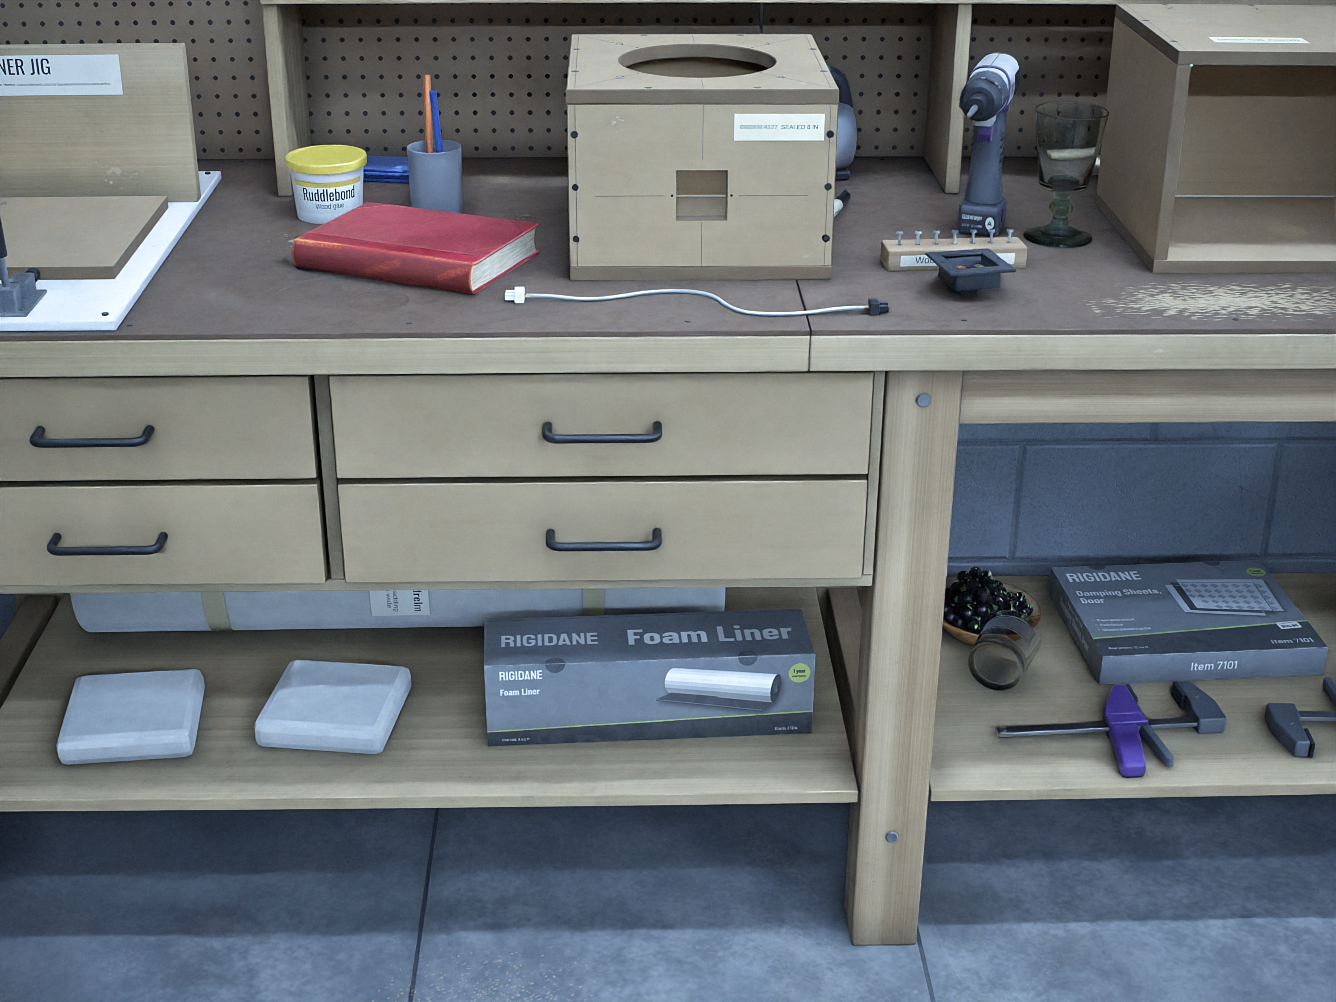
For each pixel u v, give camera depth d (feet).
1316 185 7.755
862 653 7.325
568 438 6.470
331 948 7.712
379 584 6.917
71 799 7.323
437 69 8.234
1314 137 7.663
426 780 7.464
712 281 6.870
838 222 7.555
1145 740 7.757
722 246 6.827
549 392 6.533
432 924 7.861
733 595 8.897
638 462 6.664
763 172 6.708
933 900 8.028
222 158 8.380
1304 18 7.210
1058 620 8.690
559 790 7.407
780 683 7.675
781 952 7.709
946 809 8.647
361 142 8.369
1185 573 8.813
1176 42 6.751
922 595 7.009
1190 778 7.501
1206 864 8.264
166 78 7.410
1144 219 7.088
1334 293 6.803
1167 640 8.229
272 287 6.787
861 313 6.562
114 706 7.708
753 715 7.734
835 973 7.589
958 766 7.576
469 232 7.016
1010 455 9.243
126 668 8.242
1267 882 8.144
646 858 8.293
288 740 7.617
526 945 7.741
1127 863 8.271
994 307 6.630
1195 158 7.689
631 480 6.711
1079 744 7.728
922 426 6.700
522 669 7.542
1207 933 7.825
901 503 6.835
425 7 8.112
